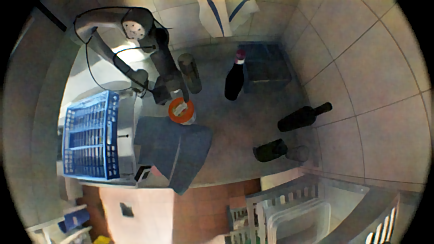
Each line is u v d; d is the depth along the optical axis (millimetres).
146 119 606
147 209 1270
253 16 429
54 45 166
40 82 145
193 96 630
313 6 275
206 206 1287
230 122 601
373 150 192
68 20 185
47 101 175
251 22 463
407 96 88
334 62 291
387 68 124
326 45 299
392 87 123
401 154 108
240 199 1298
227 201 1297
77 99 616
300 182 433
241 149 574
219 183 534
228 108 615
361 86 215
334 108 336
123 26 202
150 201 1293
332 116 350
